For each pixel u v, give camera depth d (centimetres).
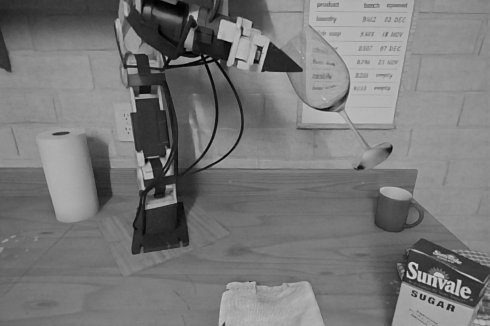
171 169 69.0
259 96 86.8
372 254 69.2
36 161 93.4
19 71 83.7
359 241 73.9
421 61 83.7
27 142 91.1
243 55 37.2
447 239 75.0
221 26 35.6
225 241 73.5
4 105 87.1
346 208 89.3
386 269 64.5
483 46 82.3
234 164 94.3
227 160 93.8
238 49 36.9
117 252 67.6
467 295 38.1
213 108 87.9
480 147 93.0
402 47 81.2
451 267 38.9
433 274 40.9
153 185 65.4
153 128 66.6
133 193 95.3
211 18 39.0
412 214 86.3
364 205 91.1
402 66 83.0
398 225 76.4
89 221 81.6
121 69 62.6
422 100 87.6
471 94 87.4
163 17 38.3
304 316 48.4
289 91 86.6
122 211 86.7
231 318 48.6
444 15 79.8
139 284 59.9
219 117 88.9
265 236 75.6
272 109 88.1
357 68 83.1
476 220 102.4
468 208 100.6
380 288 59.4
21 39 80.8
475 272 37.8
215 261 66.6
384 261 67.0
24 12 78.7
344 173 93.4
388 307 55.0
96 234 75.9
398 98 85.7
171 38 40.0
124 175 93.1
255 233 76.8
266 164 94.3
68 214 80.0
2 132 89.9
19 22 79.3
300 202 92.6
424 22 80.1
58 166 75.1
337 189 95.4
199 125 90.1
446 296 40.1
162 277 61.8
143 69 61.9
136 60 61.4
